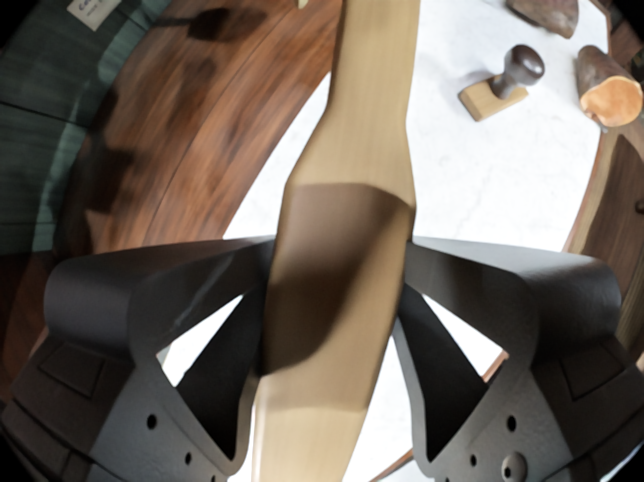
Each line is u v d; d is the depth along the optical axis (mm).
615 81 123
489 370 198
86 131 245
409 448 211
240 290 51
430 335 61
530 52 107
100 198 245
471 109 178
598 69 114
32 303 180
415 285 55
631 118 121
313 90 206
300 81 207
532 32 167
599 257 921
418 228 200
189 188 226
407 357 59
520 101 172
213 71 217
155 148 230
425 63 190
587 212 925
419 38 189
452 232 197
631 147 815
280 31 206
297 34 204
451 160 193
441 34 185
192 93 221
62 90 173
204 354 58
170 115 226
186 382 51
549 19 134
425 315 66
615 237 892
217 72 217
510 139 184
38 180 202
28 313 165
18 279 179
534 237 186
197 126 222
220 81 217
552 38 163
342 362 61
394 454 213
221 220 223
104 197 244
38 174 199
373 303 60
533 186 184
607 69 104
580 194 175
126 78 234
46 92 152
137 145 233
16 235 192
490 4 172
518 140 183
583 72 135
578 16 104
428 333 62
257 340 62
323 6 199
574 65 161
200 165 223
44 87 145
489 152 188
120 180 239
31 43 89
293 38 205
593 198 912
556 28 139
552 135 176
